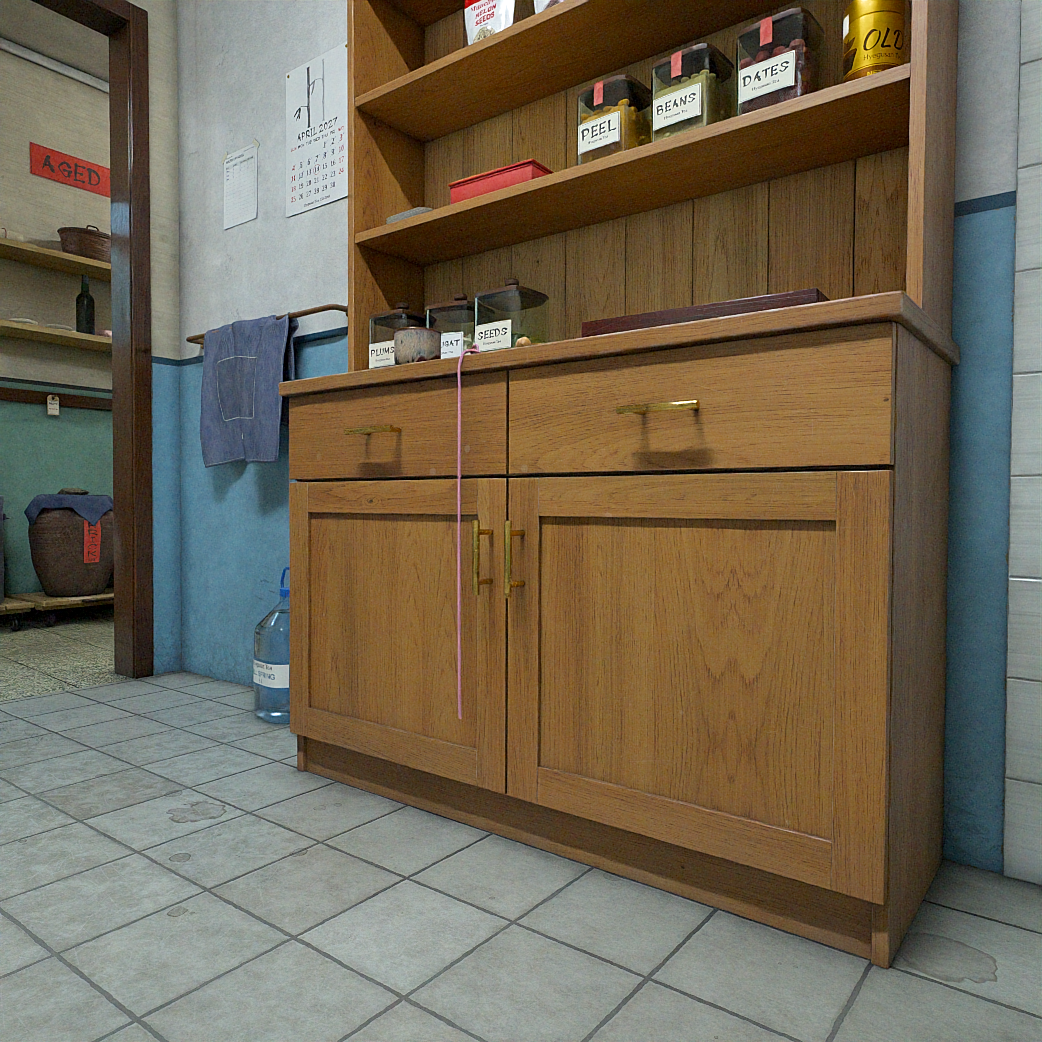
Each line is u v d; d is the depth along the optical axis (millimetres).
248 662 2360
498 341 1459
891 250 1248
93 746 1781
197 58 2473
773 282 1363
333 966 940
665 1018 848
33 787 1525
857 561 933
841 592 944
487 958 957
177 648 2580
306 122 2150
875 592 921
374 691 1462
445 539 1347
